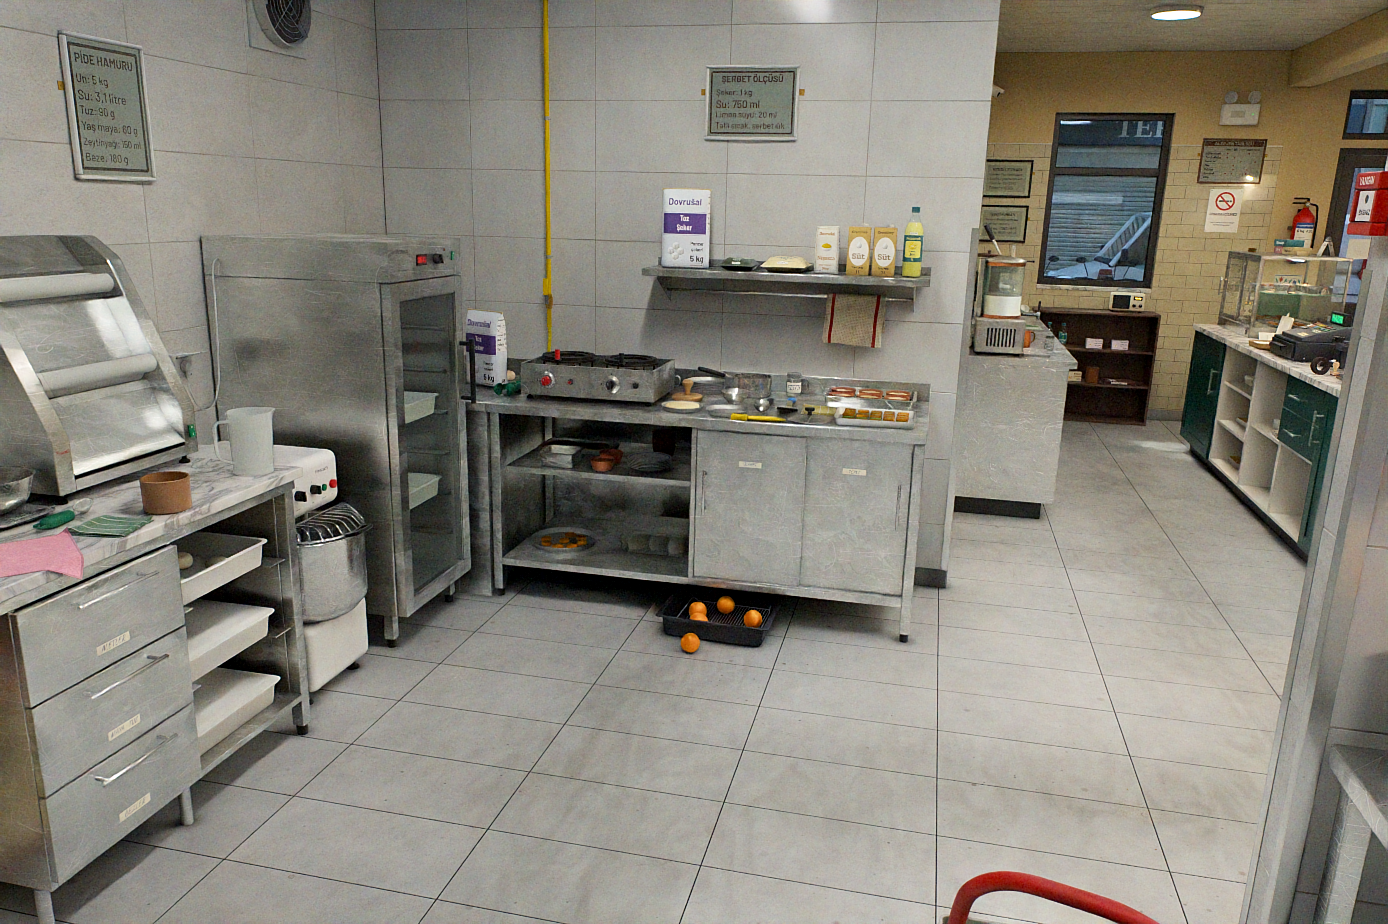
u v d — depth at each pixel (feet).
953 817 9.537
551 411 13.572
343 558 11.124
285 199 13.480
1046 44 25.423
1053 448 18.414
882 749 10.704
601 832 9.180
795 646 13.155
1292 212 26.238
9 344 8.388
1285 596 15.308
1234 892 8.575
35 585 7.094
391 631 12.751
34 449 8.502
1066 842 9.201
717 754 10.529
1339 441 5.189
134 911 8.031
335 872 8.551
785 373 15.069
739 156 14.458
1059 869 8.820
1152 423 27.750
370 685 11.828
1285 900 5.535
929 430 14.782
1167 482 21.667
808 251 14.559
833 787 9.982
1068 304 28.038
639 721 11.159
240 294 12.002
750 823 9.368
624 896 8.342
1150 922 3.567
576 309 15.582
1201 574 16.160
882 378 14.756
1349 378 5.121
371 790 9.742
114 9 10.491
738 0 13.953
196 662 9.143
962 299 14.229
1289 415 17.436
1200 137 26.306
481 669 12.298
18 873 7.621
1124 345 27.307
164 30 11.177
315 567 10.914
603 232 15.188
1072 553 17.007
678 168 14.699
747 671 12.417
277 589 10.281
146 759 8.333
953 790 9.981
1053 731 11.162
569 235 15.321
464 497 13.893
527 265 15.592
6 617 7.022
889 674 12.431
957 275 14.166
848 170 14.162
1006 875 3.900
